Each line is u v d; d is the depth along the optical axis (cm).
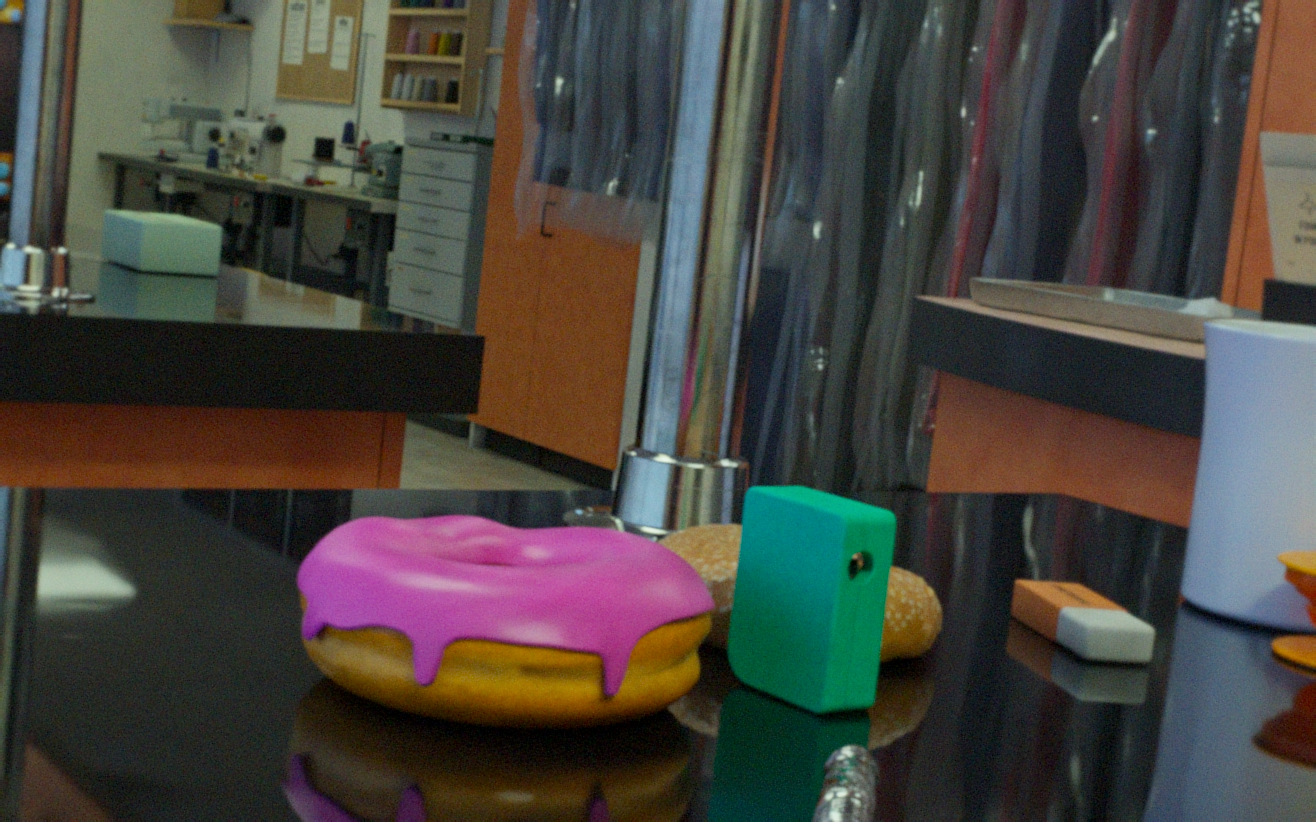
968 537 85.2
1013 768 51.9
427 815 43.6
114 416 141.1
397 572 50.1
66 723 47.3
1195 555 75.1
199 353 136.7
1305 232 147.9
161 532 69.1
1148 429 154.0
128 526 69.5
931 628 61.7
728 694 56.1
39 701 48.7
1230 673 65.2
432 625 49.0
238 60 1015.5
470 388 147.5
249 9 1005.9
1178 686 62.7
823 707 54.8
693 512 76.1
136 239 170.6
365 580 50.2
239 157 1011.3
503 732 50.3
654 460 76.3
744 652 57.1
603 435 644.0
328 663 51.1
